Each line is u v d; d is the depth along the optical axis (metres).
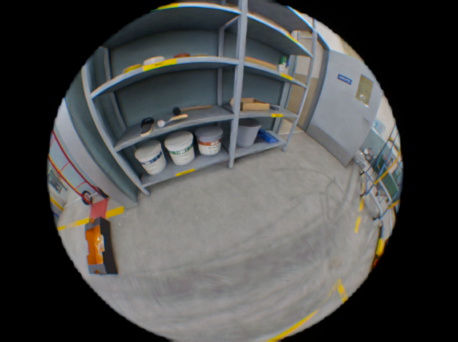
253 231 0.666
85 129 0.211
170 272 0.429
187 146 0.752
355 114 0.690
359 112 0.593
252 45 0.468
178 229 0.649
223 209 0.779
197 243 0.597
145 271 0.383
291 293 0.301
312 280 0.325
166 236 0.600
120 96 0.396
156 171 0.759
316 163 1.209
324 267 0.366
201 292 0.361
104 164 0.409
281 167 1.109
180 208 0.761
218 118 0.622
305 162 1.202
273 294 0.329
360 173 1.119
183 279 0.411
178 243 0.581
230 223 0.706
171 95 0.621
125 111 0.500
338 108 0.973
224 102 0.859
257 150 1.045
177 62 0.285
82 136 0.195
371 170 1.337
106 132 0.323
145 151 0.648
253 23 0.183
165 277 0.394
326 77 0.837
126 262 0.374
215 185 0.924
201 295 0.344
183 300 0.296
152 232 0.600
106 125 0.428
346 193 0.839
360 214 0.579
